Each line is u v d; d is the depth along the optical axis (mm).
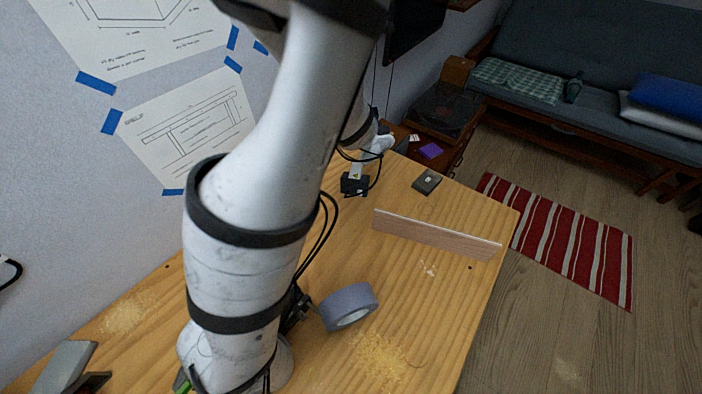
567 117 1968
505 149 2344
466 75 1567
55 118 400
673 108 1684
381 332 608
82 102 416
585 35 2091
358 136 381
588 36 2084
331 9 89
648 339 1406
